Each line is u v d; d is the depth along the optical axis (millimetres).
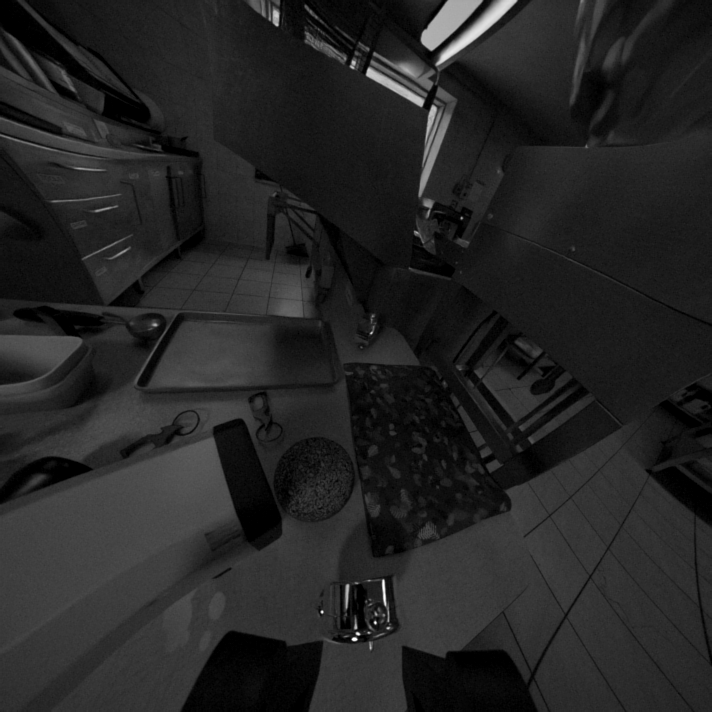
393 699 130
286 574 171
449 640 161
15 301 278
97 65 1224
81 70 1068
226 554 69
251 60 221
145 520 60
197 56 1445
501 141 2624
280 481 197
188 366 304
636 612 743
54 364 213
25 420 182
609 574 823
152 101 1488
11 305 271
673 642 718
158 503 65
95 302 926
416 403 395
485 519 265
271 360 370
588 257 256
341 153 327
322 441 239
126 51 1356
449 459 321
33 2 1242
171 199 1550
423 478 285
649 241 196
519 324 353
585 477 1289
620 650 646
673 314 181
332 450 230
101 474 65
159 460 75
